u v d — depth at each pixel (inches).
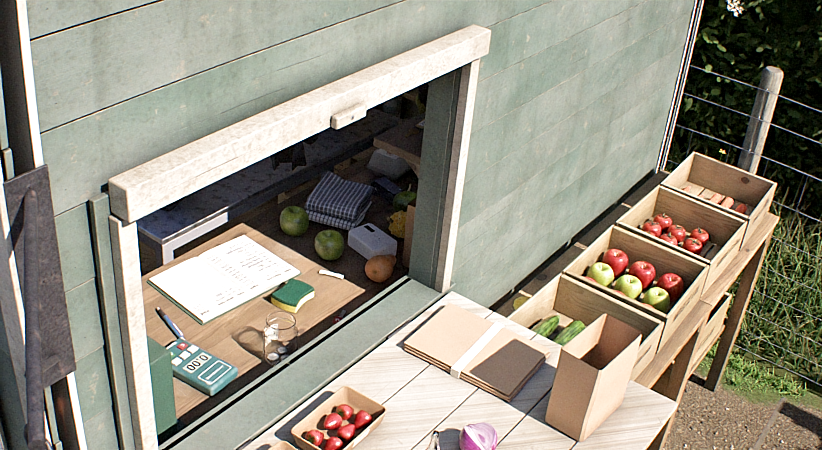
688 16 115.17
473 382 72.02
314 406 68.67
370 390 70.69
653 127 120.09
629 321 91.04
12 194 42.01
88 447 53.91
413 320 78.55
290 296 84.71
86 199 46.54
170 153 49.04
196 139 51.62
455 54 66.44
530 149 89.93
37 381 31.88
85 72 43.41
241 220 162.54
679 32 114.33
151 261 149.80
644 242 101.74
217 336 80.75
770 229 115.93
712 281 103.23
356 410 68.42
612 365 65.06
